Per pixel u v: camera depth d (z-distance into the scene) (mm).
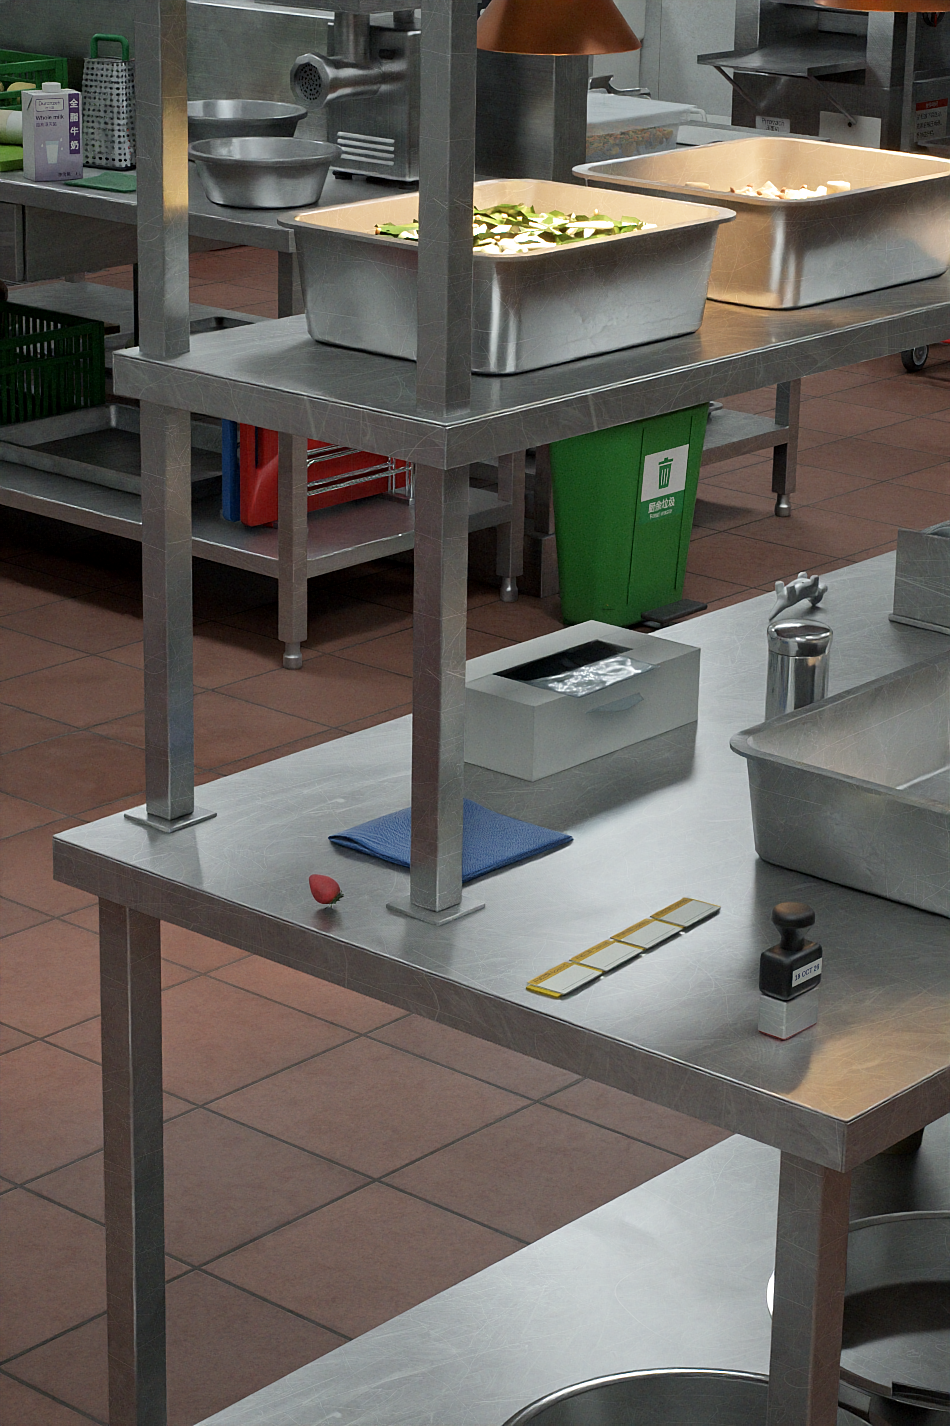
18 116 6159
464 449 2389
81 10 6697
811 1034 2312
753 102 8440
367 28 5809
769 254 2776
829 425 7670
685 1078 2266
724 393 2625
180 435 2606
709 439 6648
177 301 2570
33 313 6715
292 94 6355
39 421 6498
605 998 2368
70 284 8129
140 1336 2790
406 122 5842
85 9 6688
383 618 6076
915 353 8240
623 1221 3326
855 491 7067
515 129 6001
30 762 5259
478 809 2734
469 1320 3123
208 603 6150
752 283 2796
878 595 3399
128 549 6507
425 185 2348
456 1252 3677
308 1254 3666
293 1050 4198
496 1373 3028
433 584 2433
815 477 7181
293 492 5650
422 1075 4132
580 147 6012
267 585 6275
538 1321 3123
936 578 3258
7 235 5958
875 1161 3469
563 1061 2341
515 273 2489
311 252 2602
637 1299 3169
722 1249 3271
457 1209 3779
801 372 2703
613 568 5933
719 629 3270
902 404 7900
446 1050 4207
